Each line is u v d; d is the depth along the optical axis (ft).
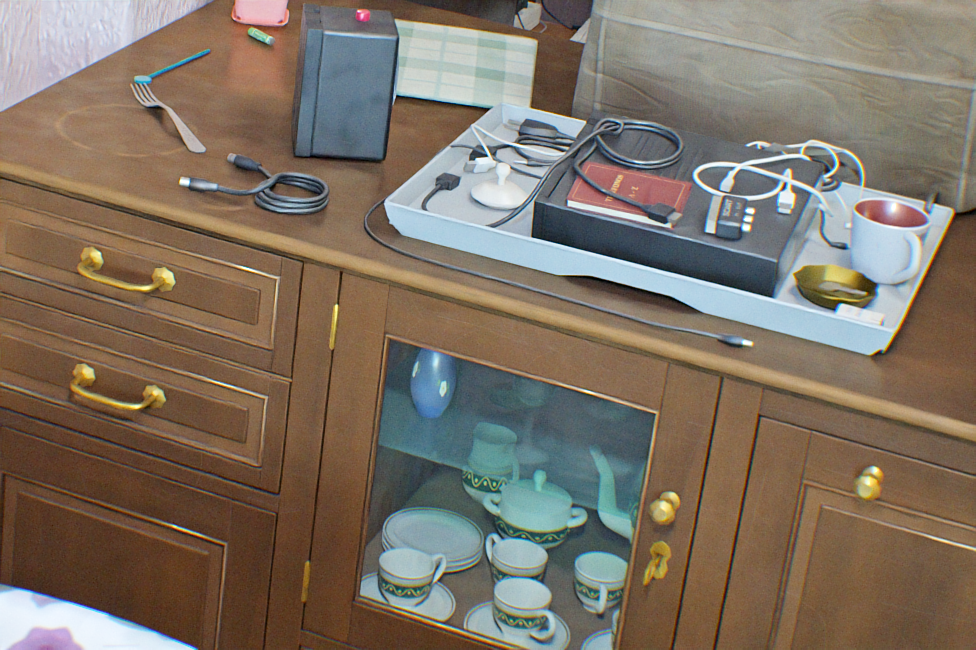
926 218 7.816
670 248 7.573
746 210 7.595
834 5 8.349
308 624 8.265
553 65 9.692
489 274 7.659
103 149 8.315
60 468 8.499
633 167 7.861
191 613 8.469
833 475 7.278
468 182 8.266
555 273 7.711
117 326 8.217
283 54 9.463
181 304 8.095
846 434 7.220
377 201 8.135
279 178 8.084
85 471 8.457
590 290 7.625
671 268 7.609
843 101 8.422
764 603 7.511
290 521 8.161
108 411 8.361
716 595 7.574
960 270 8.110
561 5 16.357
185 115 8.711
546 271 7.722
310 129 8.384
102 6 9.414
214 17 9.807
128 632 6.448
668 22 8.619
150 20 9.584
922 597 7.287
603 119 8.028
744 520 7.450
